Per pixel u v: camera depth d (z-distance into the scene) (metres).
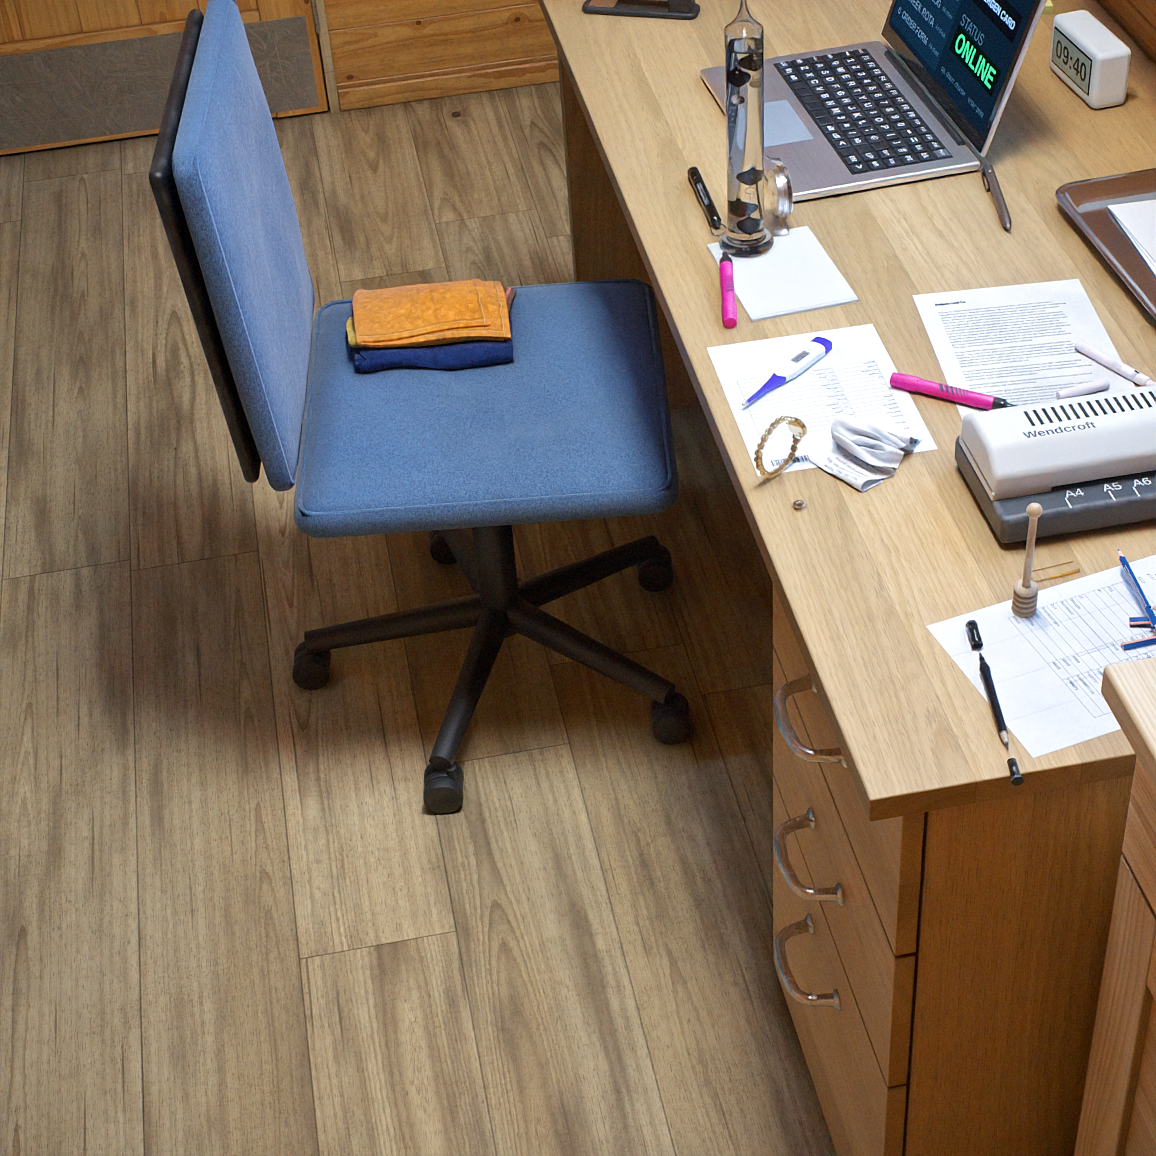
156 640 2.877
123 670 2.833
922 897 1.644
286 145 3.981
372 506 2.337
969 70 2.277
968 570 1.742
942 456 1.866
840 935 1.894
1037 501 1.753
